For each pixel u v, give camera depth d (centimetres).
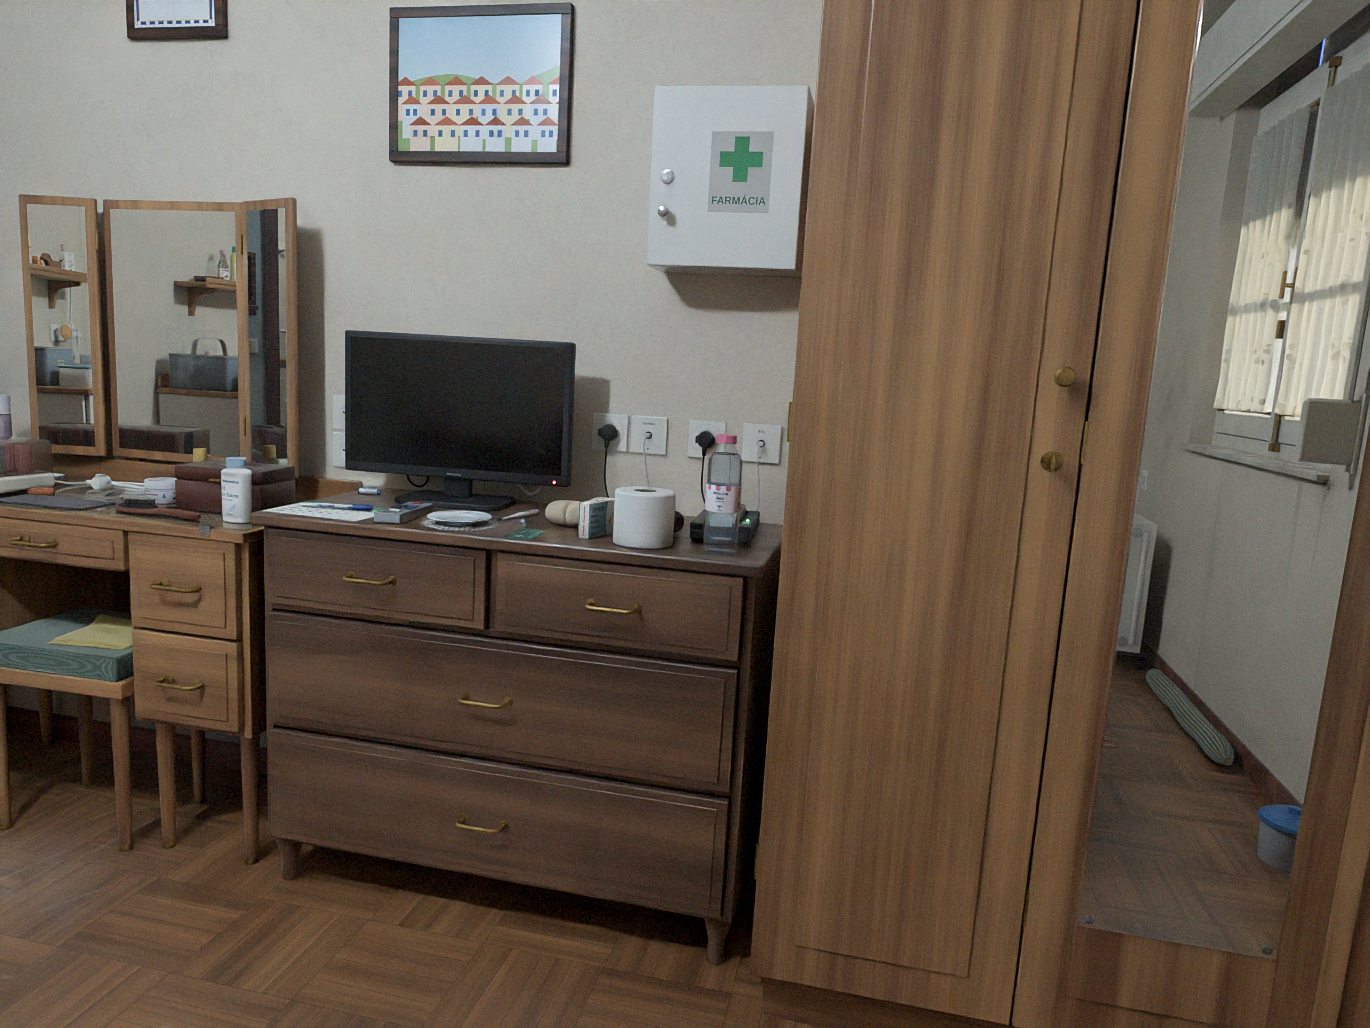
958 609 136.9
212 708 186.4
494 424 195.6
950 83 127.0
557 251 201.7
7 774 203.1
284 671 180.0
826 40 130.1
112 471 232.1
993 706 137.8
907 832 143.5
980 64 125.8
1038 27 123.7
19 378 238.0
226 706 185.7
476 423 196.2
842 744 143.8
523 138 198.0
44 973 159.5
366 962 167.2
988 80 125.9
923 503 135.8
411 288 210.5
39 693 244.1
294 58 208.8
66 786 225.4
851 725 143.0
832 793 145.3
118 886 185.9
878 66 128.7
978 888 142.6
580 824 170.4
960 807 141.1
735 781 164.5
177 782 230.7
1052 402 130.3
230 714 186.2
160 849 200.1
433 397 196.8
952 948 144.5
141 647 188.2
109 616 209.7
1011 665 136.7
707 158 178.4
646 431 202.1
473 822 175.4
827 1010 156.7
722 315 195.7
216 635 184.2
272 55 209.9
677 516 176.7
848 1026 156.2
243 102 213.1
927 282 131.3
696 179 179.4
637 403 202.5
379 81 205.2
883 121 129.6
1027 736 137.7
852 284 133.7
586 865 171.3
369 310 213.6
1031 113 125.3
